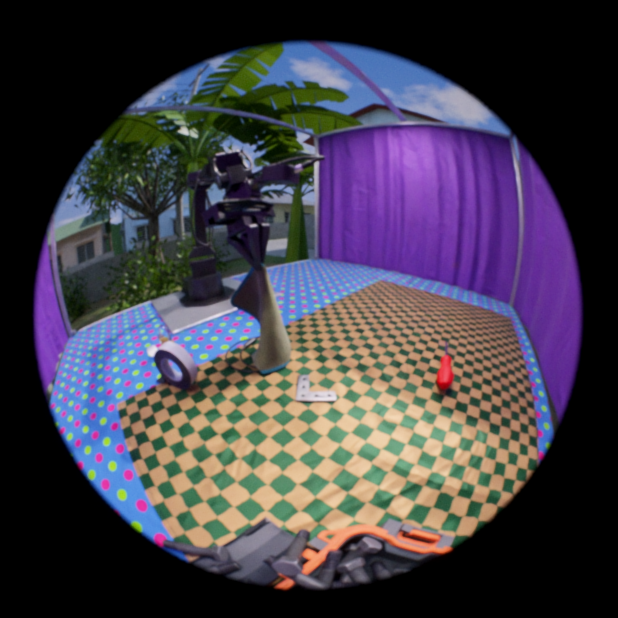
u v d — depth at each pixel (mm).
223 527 121
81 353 355
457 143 610
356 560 67
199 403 294
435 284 944
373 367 387
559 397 160
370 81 404
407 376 356
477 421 229
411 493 158
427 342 459
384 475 189
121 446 176
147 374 341
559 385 172
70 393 213
